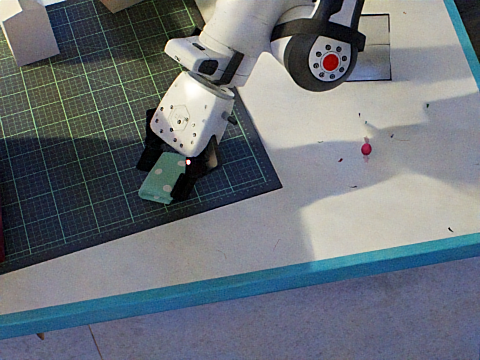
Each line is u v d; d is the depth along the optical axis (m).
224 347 1.613
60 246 1.522
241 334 1.598
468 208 1.548
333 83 1.483
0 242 1.494
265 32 1.505
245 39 1.492
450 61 1.771
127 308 1.458
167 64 1.788
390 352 1.706
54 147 1.662
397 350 1.705
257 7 1.477
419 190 1.576
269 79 1.757
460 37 1.813
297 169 1.614
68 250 1.517
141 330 1.546
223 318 1.562
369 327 1.647
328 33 1.446
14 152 1.657
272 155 1.636
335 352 1.677
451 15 1.854
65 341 1.531
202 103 1.512
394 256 1.492
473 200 1.558
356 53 1.490
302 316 1.595
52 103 1.732
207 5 1.900
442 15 1.855
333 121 1.683
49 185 1.606
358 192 1.577
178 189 1.543
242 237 1.526
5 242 1.531
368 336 1.663
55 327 1.458
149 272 1.488
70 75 1.778
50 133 1.684
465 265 1.583
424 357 1.734
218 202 1.569
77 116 1.708
